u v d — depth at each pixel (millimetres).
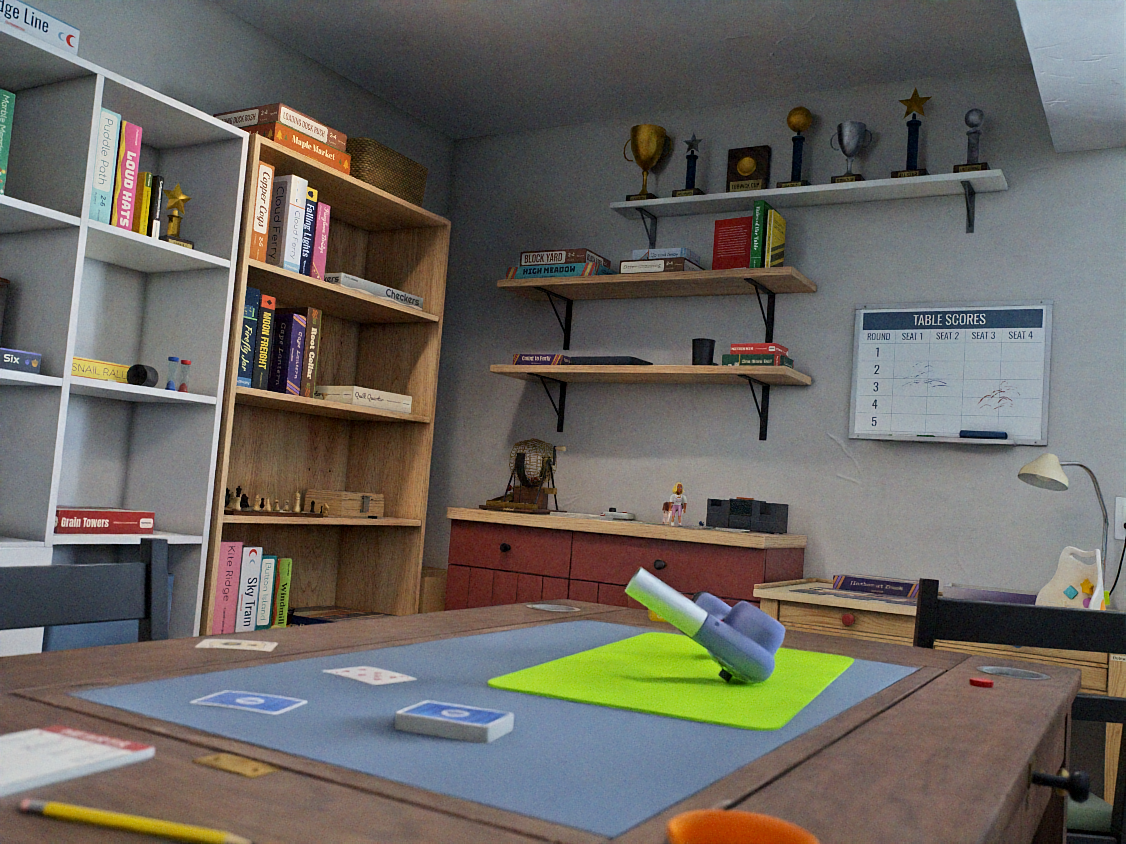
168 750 770
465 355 3952
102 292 2721
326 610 3314
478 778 758
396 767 770
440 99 3671
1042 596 2529
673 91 3442
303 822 634
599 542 3139
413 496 3407
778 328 3338
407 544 3400
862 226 3235
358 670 1140
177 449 2704
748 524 3101
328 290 3001
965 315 3045
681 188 3564
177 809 640
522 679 1151
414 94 3643
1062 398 2901
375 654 1259
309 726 875
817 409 3247
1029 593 2847
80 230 2303
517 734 903
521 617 1733
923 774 869
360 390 3139
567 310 3740
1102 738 2768
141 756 739
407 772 759
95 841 576
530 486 3441
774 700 1139
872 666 1475
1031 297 2969
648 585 1207
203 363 2688
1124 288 2852
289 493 3332
